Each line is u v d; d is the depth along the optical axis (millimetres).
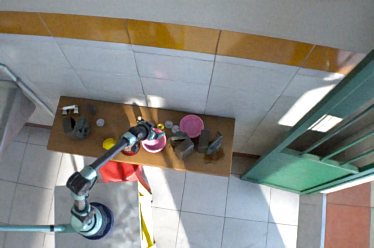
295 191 2269
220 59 1133
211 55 1114
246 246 2235
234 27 952
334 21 846
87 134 1610
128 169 1942
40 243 2215
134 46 1126
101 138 1632
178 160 1603
